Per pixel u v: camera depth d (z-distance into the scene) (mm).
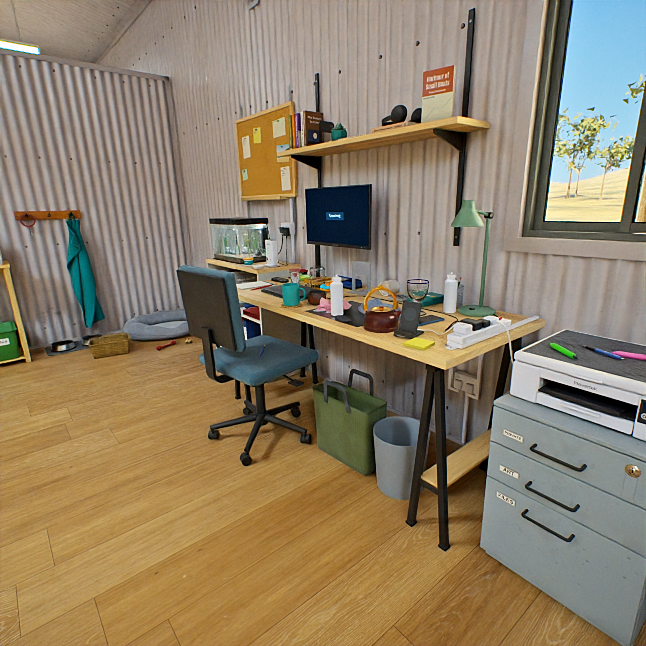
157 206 4142
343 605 1279
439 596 1301
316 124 2336
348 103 2243
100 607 1294
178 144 4096
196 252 4318
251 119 2963
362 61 2119
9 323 3537
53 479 1909
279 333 2850
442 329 1530
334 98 2326
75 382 2969
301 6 2398
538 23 1467
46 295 3701
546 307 1641
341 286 1709
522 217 1661
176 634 1206
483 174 1730
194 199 4065
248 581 1367
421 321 1603
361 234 2119
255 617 1248
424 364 2205
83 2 4284
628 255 1391
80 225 3749
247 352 2108
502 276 1769
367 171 2236
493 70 1618
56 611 1286
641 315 1405
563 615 1236
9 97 3275
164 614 1265
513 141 1625
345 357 2705
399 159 2061
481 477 1851
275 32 2601
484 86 1673
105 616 1265
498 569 1391
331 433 1966
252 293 2234
